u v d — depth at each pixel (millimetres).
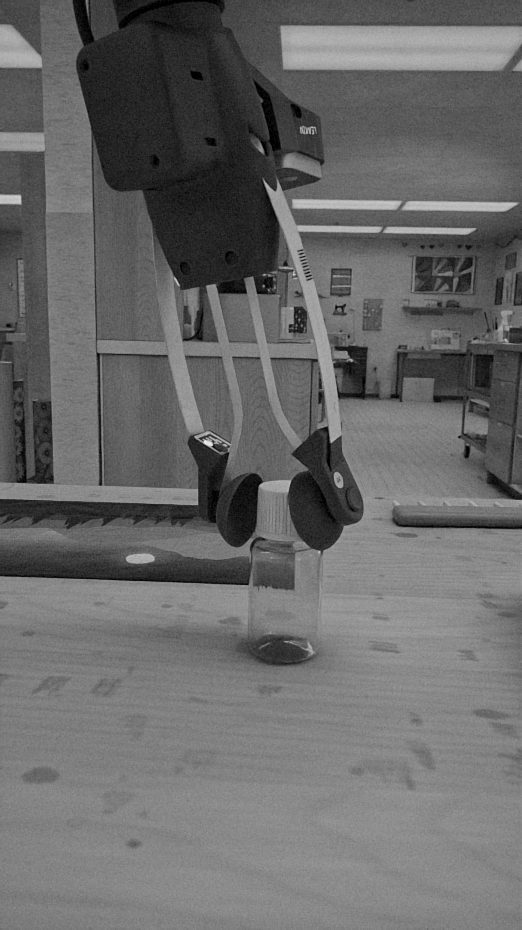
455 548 565
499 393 4261
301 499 331
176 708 316
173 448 1907
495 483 4534
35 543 549
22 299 10671
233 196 292
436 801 257
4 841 232
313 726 304
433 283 10327
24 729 296
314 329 307
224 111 282
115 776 267
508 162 5679
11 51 3643
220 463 357
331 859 227
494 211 7893
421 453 5676
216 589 463
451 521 623
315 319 309
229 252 305
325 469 323
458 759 283
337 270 10371
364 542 576
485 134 4915
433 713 317
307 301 304
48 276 1830
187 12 276
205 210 297
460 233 9629
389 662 365
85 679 340
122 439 1910
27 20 3263
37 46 3558
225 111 282
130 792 258
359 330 10520
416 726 306
